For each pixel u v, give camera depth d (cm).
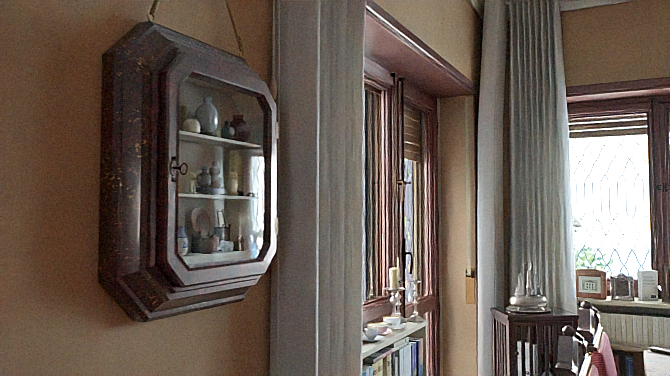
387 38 263.4
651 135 391.4
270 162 147.3
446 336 387.6
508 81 413.3
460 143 389.3
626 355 377.5
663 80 366.2
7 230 97.7
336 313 175.2
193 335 137.9
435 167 386.4
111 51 115.3
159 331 128.1
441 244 392.2
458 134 390.2
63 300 106.9
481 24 414.1
